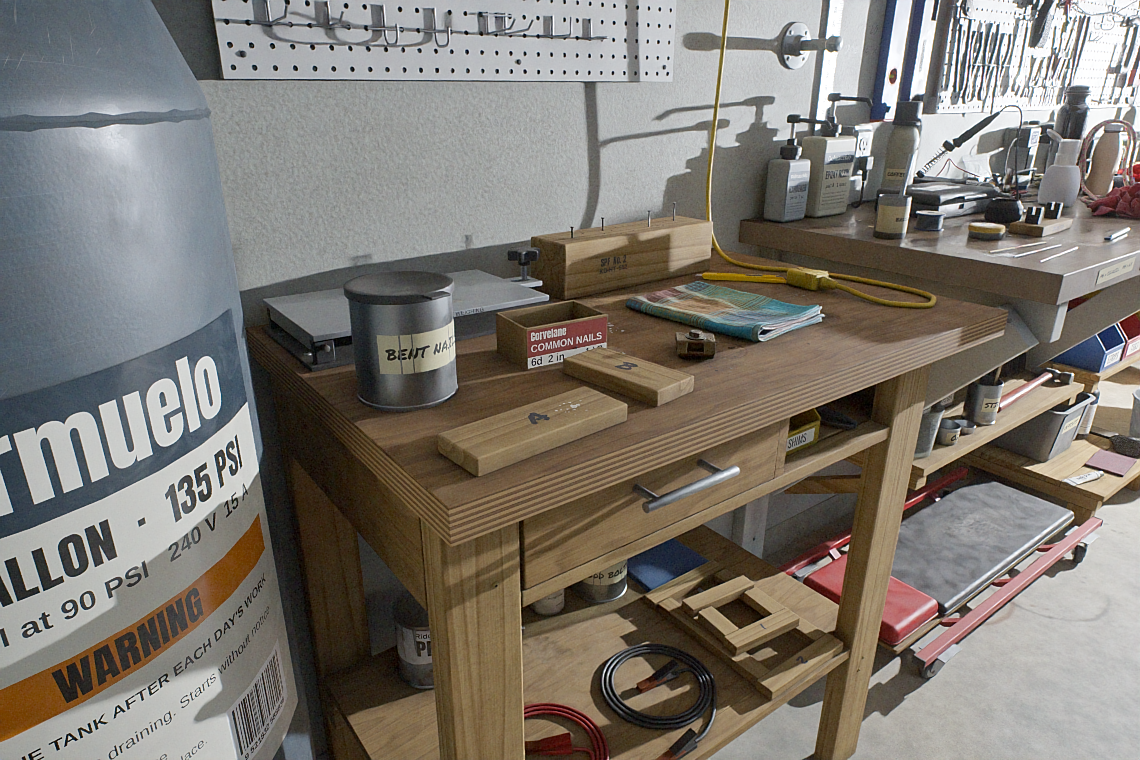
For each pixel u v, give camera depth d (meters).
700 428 0.747
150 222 0.498
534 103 1.204
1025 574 1.825
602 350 0.879
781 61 1.514
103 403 0.479
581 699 1.184
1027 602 1.872
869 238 1.382
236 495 0.616
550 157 1.252
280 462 1.127
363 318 0.732
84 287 0.457
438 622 0.719
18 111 0.410
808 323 1.028
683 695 1.192
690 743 1.097
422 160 1.119
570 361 0.846
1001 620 1.808
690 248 1.297
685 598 1.418
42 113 0.420
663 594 1.400
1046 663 1.673
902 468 1.195
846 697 1.337
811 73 1.579
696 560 1.519
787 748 1.458
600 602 1.404
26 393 0.440
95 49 0.459
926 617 1.676
